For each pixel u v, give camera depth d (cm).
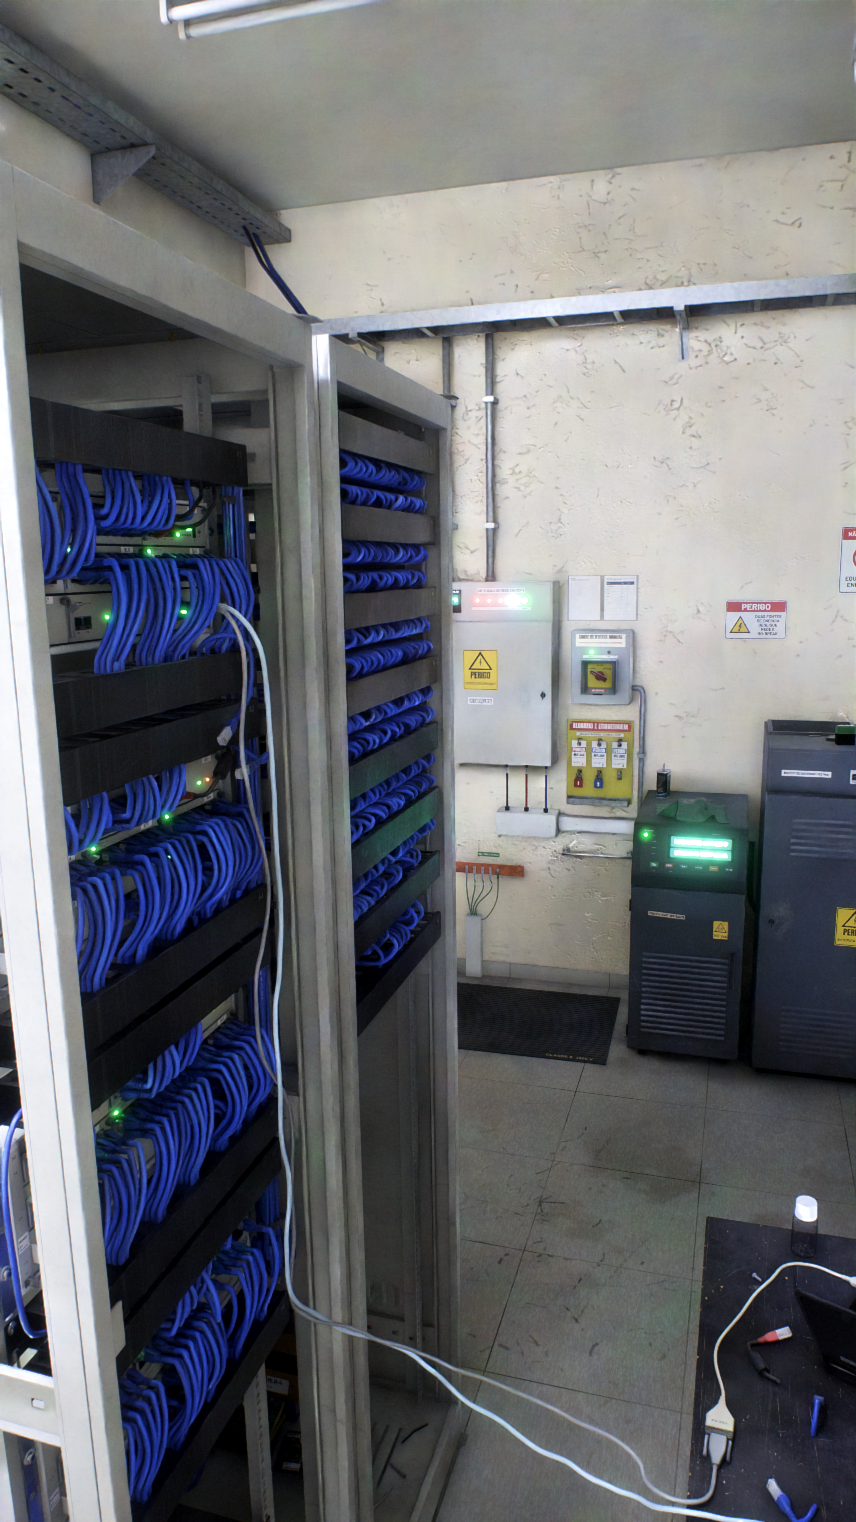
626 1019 418.7
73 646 98.6
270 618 135.4
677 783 425.4
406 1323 212.9
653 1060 383.6
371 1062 205.1
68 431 87.3
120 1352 100.6
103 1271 86.4
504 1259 274.1
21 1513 96.8
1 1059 91.9
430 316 389.2
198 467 108.3
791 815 343.4
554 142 362.8
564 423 411.2
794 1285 155.3
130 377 126.3
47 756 76.8
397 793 165.7
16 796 77.3
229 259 423.9
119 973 104.3
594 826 434.2
